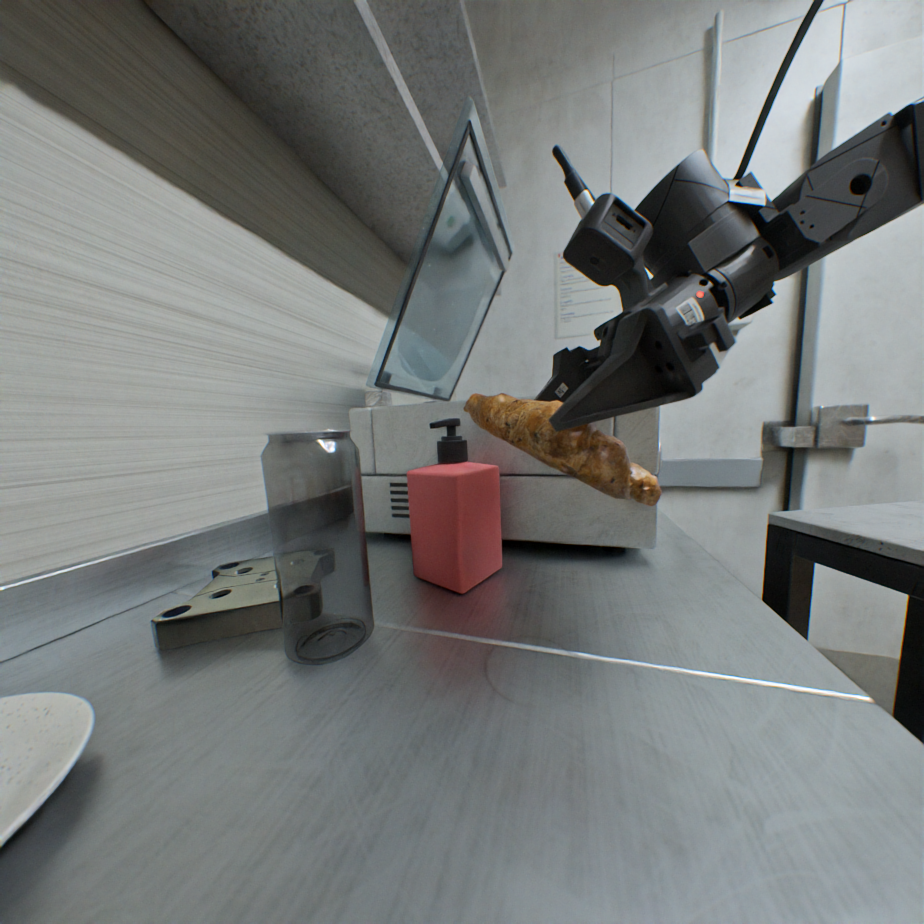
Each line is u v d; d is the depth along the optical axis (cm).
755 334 100.3
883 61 79.8
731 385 103.8
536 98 109.1
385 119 47.8
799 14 88.4
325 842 12.9
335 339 62.9
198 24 36.1
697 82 96.5
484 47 112.5
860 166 19.9
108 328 31.7
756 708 18.1
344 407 65.3
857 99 81.9
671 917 10.6
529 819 13.4
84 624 28.7
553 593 31.5
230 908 11.2
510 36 109.8
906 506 45.5
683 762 15.4
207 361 40.5
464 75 73.1
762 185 95.3
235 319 43.9
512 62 110.6
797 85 90.3
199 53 38.8
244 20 35.9
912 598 49.7
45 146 28.0
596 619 27.0
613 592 31.3
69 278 29.3
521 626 26.5
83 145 30.2
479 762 15.8
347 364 66.3
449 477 30.8
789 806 13.5
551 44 106.7
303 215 55.4
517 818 13.4
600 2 101.5
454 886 11.5
